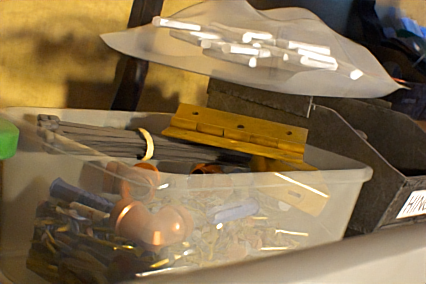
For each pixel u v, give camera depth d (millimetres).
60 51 703
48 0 678
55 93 712
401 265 147
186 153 456
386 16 1119
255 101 535
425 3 1200
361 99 606
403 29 1041
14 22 658
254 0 888
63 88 717
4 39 655
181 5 804
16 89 678
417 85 874
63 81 715
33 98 694
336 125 499
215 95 559
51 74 703
